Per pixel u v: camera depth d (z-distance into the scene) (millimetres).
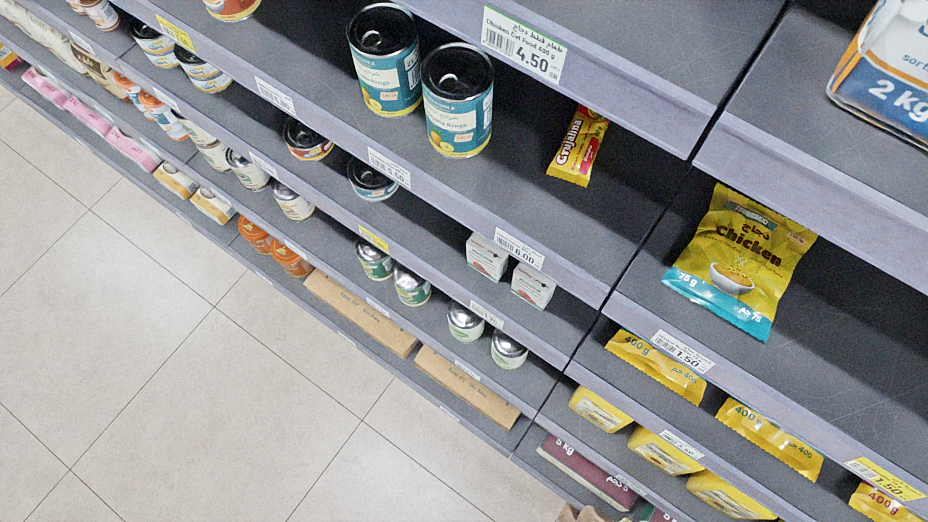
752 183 375
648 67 373
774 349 616
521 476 1737
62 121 2018
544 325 950
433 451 1768
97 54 1215
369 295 1343
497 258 908
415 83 698
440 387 1651
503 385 1263
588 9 392
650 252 660
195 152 1499
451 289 993
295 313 1940
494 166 705
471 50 638
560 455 1488
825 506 840
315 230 1410
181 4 813
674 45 379
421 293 1273
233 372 1870
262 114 1116
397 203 1038
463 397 1587
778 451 850
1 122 2254
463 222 719
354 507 1713
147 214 2089
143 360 1890
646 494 1190
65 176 2156
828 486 850
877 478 589
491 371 1274
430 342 1312
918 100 321
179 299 1966
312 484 1739
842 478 854
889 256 353
